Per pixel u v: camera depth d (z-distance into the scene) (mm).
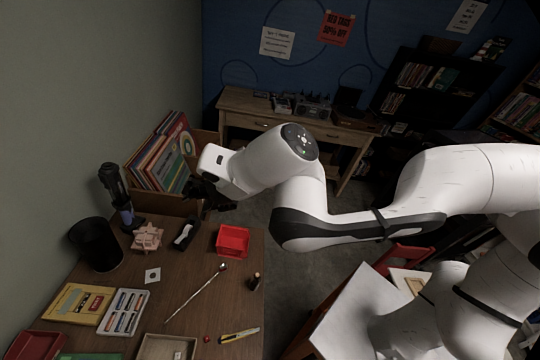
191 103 1910
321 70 2078
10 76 477
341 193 2512
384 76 2092
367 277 912
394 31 1859
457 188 289
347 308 800
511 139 1926
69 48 610
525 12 1740
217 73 2128
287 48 1962
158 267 792
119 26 805
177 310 687
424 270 1881
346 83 2150
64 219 676
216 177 366
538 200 280
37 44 524
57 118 601
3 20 446
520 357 1460
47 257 637
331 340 713
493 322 433
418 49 1877
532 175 272
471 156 296
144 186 1029
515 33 1847
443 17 1792
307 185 347
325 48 1955
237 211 2041
